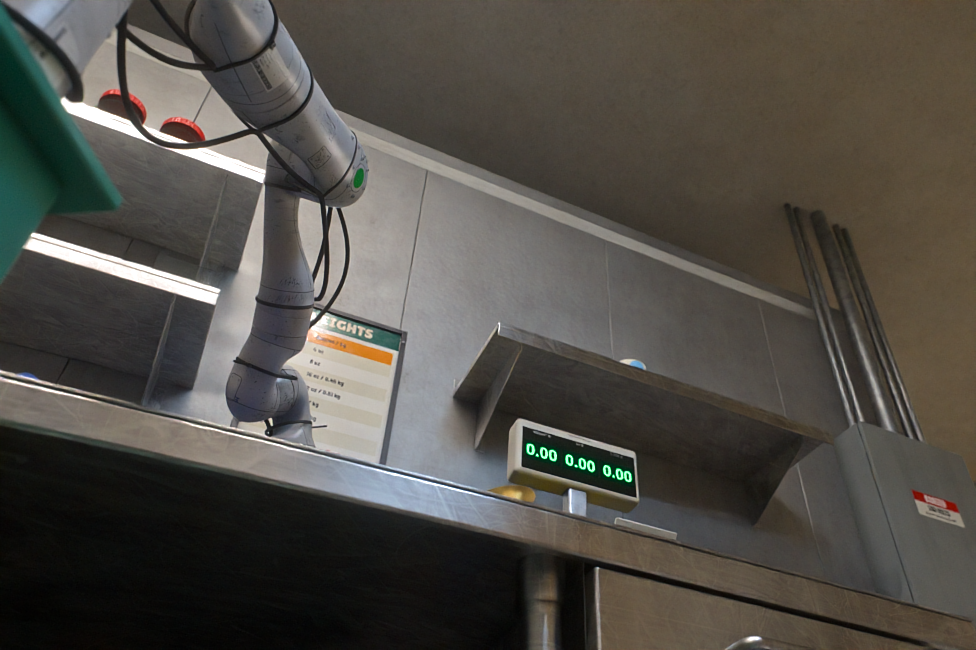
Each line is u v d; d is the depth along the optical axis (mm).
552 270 2164
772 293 2604
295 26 2435
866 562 2028
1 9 401
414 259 1948
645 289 2303
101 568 790
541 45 2478
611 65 2527
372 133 2167
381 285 1848
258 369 1059
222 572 801
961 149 2769
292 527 739
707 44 2480
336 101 2617
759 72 2549
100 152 1475
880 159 2794
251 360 1064
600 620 728
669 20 2423
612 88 2585
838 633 850
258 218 1803
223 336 1579
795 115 2663
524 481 1479
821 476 2153
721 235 3036
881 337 2658
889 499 2045
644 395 1742
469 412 1740
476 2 2381
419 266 1942
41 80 425
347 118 2157
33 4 466
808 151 2766
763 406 2223
